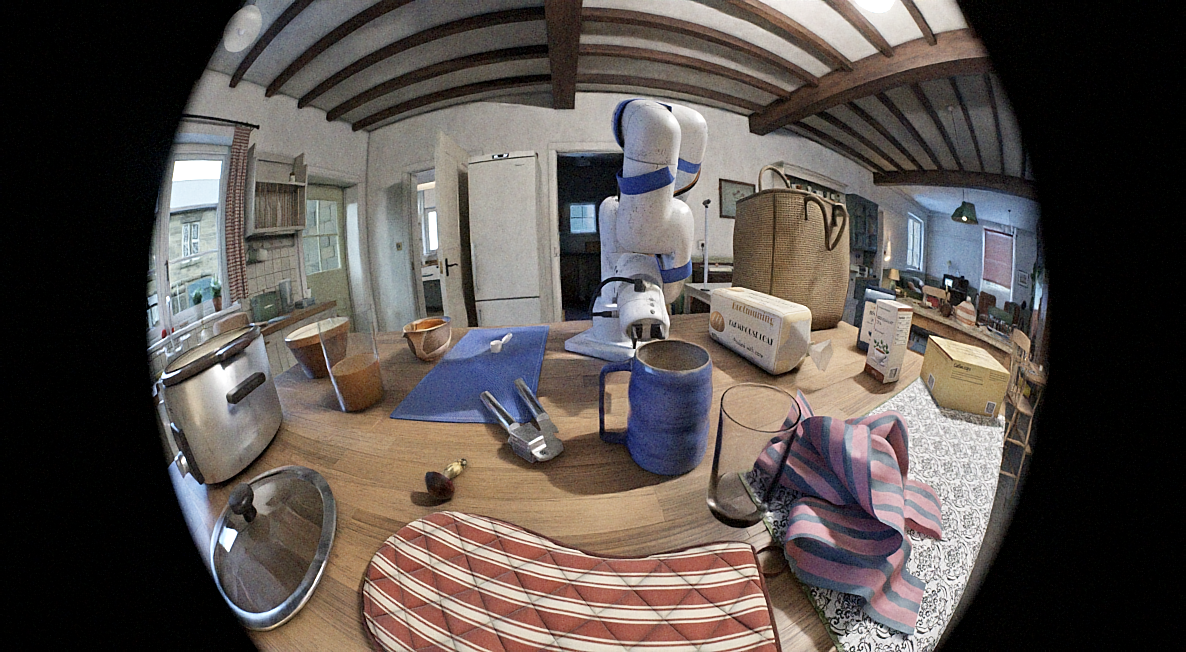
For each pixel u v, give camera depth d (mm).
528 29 1431
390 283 2661
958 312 857
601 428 307
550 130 2556
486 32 1362
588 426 347
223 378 93
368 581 94
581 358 558
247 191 633
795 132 2817
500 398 406
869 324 454
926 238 3761
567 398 414
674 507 218
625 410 379
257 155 669
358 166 2136
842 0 526
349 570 105
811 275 583
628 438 287
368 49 1001
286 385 338
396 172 2394
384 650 57
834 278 599
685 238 386
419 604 97
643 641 93
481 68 1815
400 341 655
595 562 151
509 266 2186
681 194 484
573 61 1667
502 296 2231
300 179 1192
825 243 528
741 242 668
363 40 886
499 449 299
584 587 130
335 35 632
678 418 240
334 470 201
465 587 120
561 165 5339
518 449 288
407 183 2443
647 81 2225
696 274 2956
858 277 2971
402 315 2762
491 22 1204
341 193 2108
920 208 3475
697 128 373
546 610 112
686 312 2408
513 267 2192
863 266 3002
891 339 310
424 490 220
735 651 75
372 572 102
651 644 91
